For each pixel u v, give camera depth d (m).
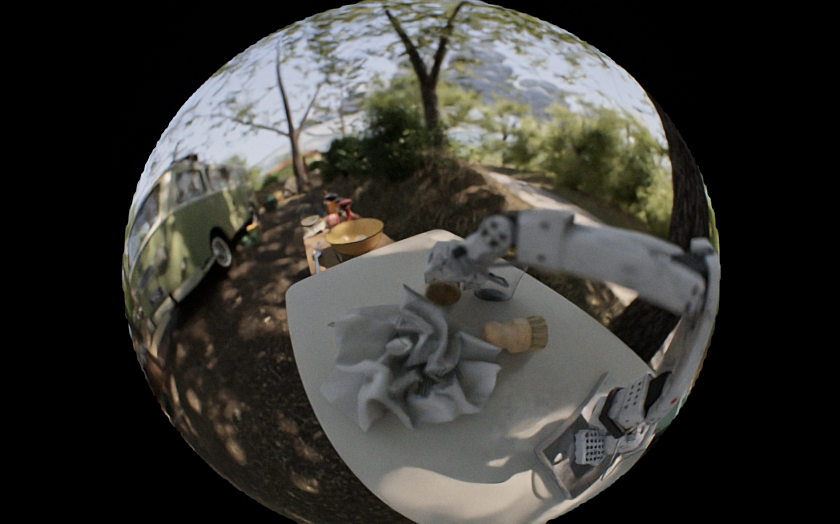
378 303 0.266
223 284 1.195
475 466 0.078
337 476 0.236
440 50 1.133
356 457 0.086
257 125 2.142
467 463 0.082
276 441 0.289
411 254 0.378
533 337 0.169
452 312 0.251
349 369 0.132
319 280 0.310
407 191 1.947
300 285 0.297
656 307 0.300
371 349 0.183
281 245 1.846
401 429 0.121
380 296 0.278
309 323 0.228
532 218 0.076
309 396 0.138
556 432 0.083
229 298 1.026
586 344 0.175
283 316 0.963
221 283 1.207
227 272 1.391
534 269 1.038
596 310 0.770
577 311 0.230
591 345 0.171
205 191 0.801
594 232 0.064
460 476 0.068
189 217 0.536
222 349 0.613
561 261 0.070
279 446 0.273
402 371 0.164
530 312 0.242
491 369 0.143
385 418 0.131
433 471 0.077
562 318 0.224
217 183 1.789
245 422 0.289
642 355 0.319
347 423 0.120
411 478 0.069
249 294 1.107
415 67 1.856
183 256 0.487
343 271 0.333
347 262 0.358
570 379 0.140
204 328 0.678
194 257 0.645
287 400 0.518
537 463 0.059
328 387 0.151
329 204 1.011
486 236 0.105
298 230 2.215
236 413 0.297
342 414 0.128
